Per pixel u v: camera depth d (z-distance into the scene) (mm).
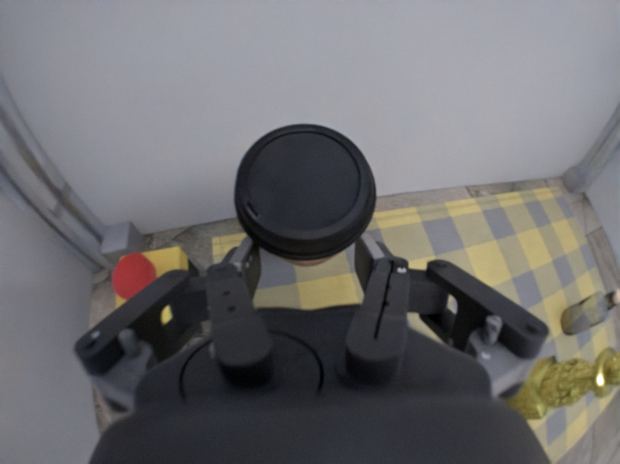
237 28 130
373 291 75
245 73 161
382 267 101
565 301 248
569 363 137
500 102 209
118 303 193
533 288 260
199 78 154
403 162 274
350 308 80
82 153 167
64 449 101
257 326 57
